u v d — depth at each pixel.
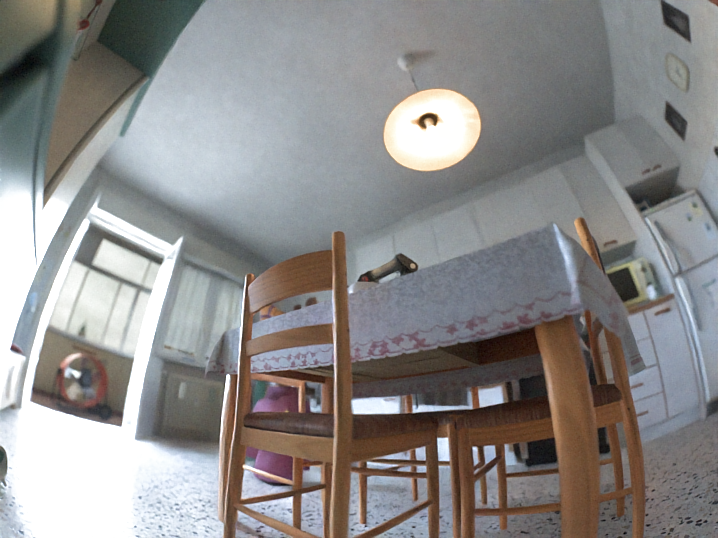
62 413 1.831
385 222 3.814
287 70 2.037
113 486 0.735
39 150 0.198
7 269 0.233
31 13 0.062
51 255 2.055
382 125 2.526
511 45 1.746
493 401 1.793
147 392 2.502
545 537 0.483
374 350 0.641
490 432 0.537
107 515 0.480
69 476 0.614
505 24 1.606
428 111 1.410
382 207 3.552
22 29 0.064
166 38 1.076
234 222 3.783
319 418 0.534
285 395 1.662
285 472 1.382
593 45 1.549
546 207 2.209
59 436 1.069
